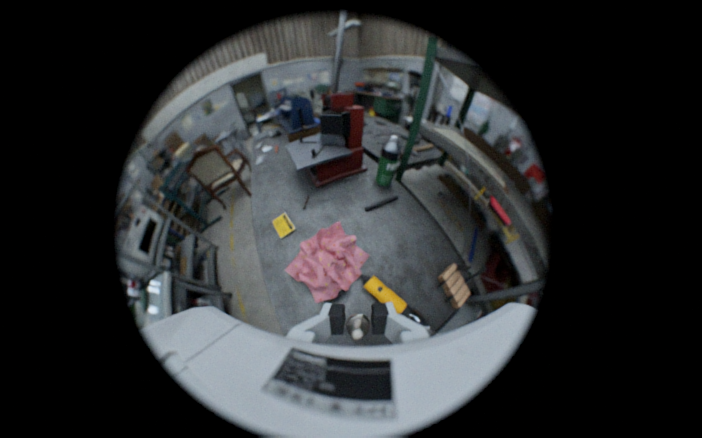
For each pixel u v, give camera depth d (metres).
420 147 0.626
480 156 0.217
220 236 1.439
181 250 0.850
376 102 2.503
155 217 0.471
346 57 1.919
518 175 0.139
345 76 2.599
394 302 0.255
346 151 0.418
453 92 1.004
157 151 1.266
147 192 0.540
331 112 0.360
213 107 1.748
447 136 0.259
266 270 0.357
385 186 0.480
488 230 0.378
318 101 1.608
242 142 1.967
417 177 0.554
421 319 0.219
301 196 0.485
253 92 3.543
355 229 0.404
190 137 1.923
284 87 2.387
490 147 0.208
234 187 1.926
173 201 1.096
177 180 0.875
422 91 0.200
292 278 0.343
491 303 0.225
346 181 0.509
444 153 0.546
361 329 0.060
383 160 0.390
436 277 0.306
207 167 1.018
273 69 1.717
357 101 3.635
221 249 1.341
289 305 0.307
